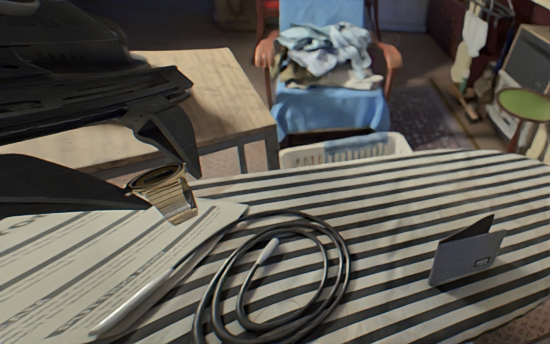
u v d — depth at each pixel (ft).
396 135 5.438
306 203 1.865
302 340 1.315
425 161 2.379
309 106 5.280
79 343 1.340
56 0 0.861
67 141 2.074
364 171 2.176
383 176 2.170
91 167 1.950
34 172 0.939
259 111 2.559
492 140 7.219
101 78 1.033
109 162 1.970
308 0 6.567
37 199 0.945
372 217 1.874
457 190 2.195
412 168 2.290
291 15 6.496
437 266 1.530
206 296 1.391
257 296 1.417
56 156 1.988
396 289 1.549
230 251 1.557
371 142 5.249
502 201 2.188
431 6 11.945
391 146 5.502
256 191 1.867
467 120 7.707
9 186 0.924
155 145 1.147
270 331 1.327
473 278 1.677
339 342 1.325
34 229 1.641
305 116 5.325
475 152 2.585
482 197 2.184
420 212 1.972
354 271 1.583
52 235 1.616
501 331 3.848
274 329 1.333
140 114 1.088
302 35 5.392
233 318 1.354
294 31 5.466
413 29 12.523
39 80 0.981
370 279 1.565
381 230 1.813
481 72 9.124
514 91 5.688
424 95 8.370
